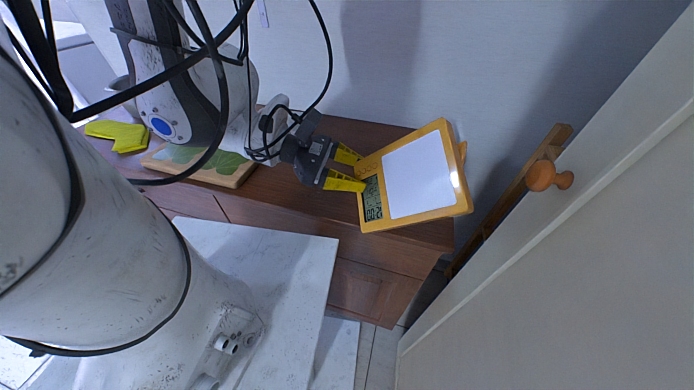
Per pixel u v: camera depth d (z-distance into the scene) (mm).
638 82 175
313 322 327
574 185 215
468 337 374
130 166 610
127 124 728
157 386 208
